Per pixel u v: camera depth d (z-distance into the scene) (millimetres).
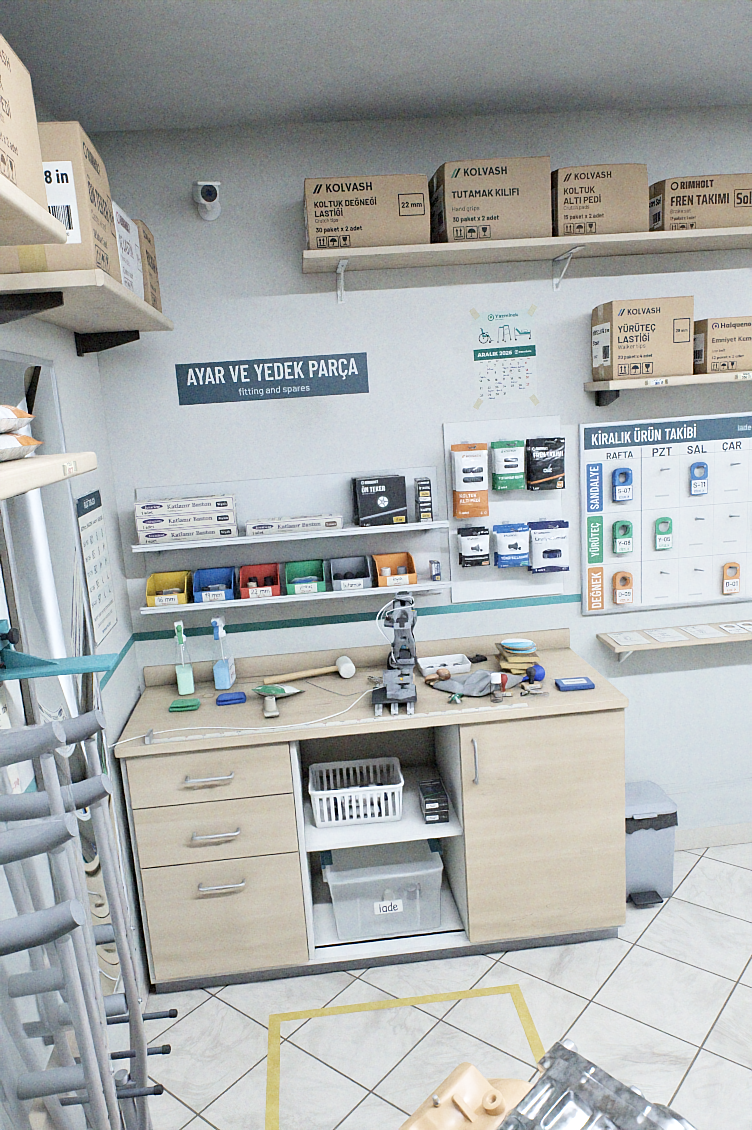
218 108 2420
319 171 2626
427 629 2959
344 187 2398
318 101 2419
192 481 2781
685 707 3113
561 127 2666
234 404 2744
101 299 1746
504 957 2691
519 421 2828
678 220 2560
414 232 2441
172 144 2572
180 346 2692
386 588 2718
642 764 3143
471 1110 1316
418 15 1918
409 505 2850
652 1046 2290
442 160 2653
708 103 2673
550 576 2948
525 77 2343
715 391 2884
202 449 2763
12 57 1114
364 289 2709
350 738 2992
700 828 3221
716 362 2628
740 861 3133
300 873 2522
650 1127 1052
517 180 2438
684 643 2864
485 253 2526
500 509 2883
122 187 2583
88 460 1281
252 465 2789
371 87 2339
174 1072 2314
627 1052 2275
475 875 2576
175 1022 2505
